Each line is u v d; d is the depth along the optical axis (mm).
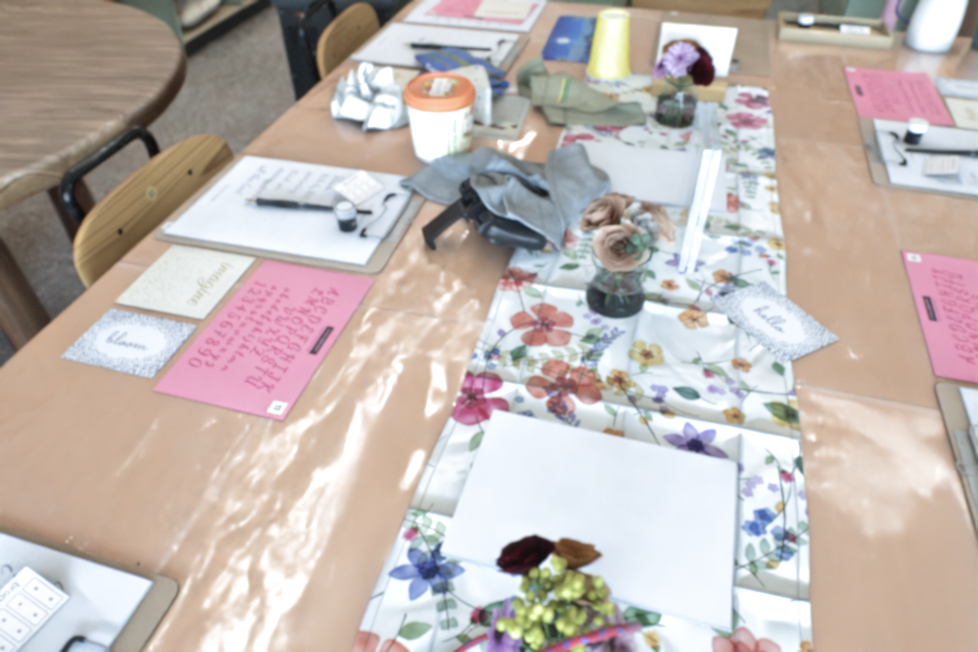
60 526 622
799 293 865
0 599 549
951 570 586
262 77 3275
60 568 585
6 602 549
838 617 557
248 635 548
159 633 549
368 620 556
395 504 639
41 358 784
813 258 920
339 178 1070
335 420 715
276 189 1047
